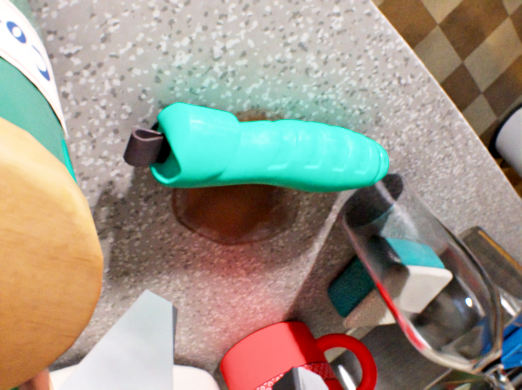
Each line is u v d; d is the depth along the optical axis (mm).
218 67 215
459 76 1825
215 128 207
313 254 357
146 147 203
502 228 488
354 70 249
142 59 196
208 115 208
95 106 202
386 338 946
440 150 335
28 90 111
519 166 2151
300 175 240
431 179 356
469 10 1596
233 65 217
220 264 318
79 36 177
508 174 2592
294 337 403
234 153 213
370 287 372
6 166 87
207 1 190
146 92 208
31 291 112
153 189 249
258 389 380
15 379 135
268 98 239
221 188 269
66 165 113
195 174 209
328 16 219
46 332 125
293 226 322
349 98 262
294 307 403
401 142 309
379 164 268
